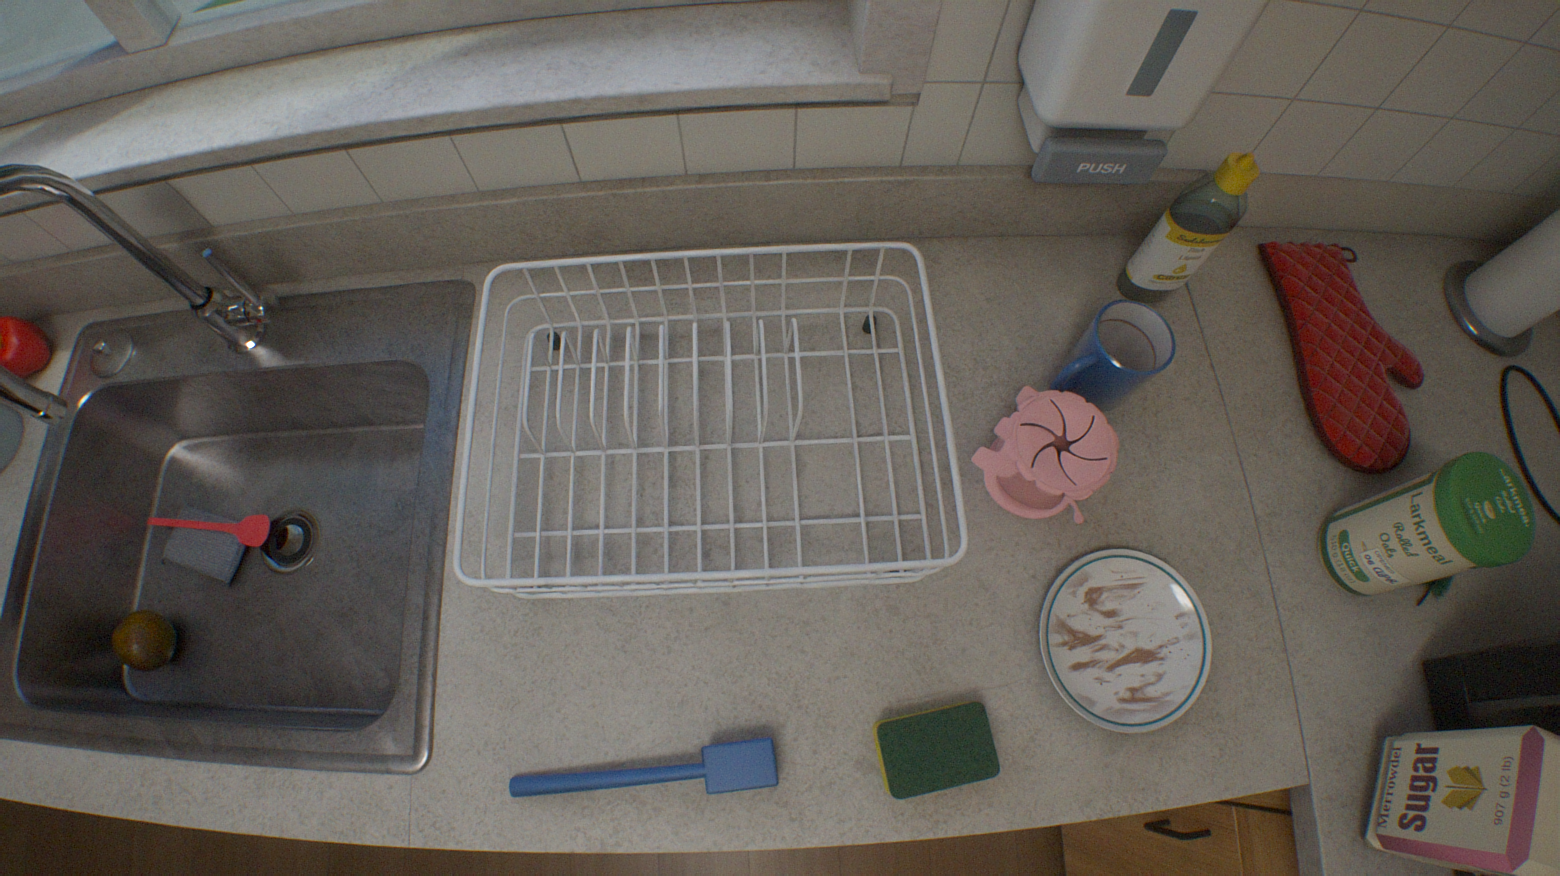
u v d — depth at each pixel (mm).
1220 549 636
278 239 696
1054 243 765
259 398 786
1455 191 690
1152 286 702
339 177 641
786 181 677
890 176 676
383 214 679
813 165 677
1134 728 567
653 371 716
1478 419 677
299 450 858
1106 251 760
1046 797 563
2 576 648
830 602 630
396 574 797
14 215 612
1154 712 574
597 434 620
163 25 559
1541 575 608
